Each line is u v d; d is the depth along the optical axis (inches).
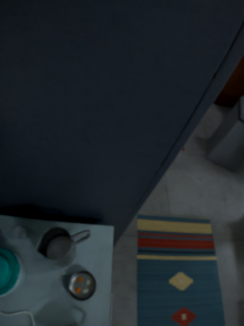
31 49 7.95
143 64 8.51
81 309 19.49
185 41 7.54
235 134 65.81
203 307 49.20
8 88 9.66
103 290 20.95
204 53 7.90
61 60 8.42
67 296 19.99
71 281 20.76
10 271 16.92
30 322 17.83
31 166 16.10
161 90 9.62
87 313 19.36
